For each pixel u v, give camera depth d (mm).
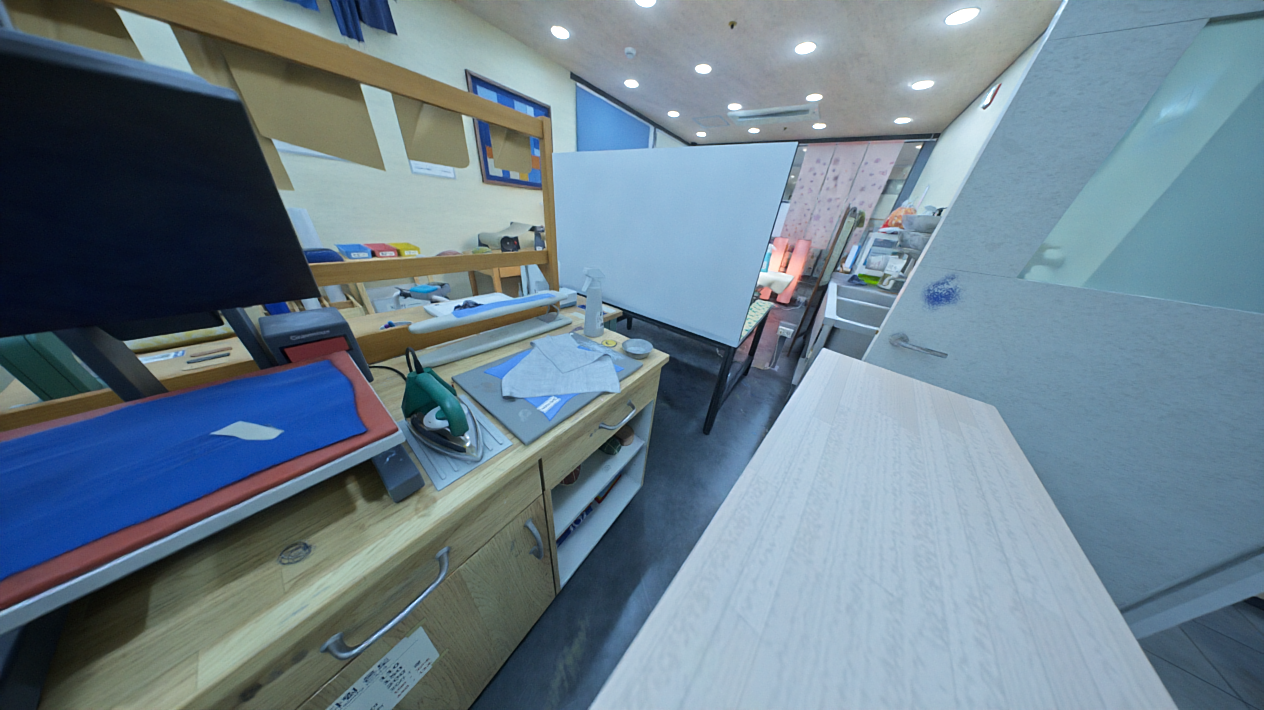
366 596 361
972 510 430
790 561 340
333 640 341
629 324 3085
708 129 4175
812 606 301
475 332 954
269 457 303
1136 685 267
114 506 248
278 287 398
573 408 618
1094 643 294
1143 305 654
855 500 427
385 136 1920
